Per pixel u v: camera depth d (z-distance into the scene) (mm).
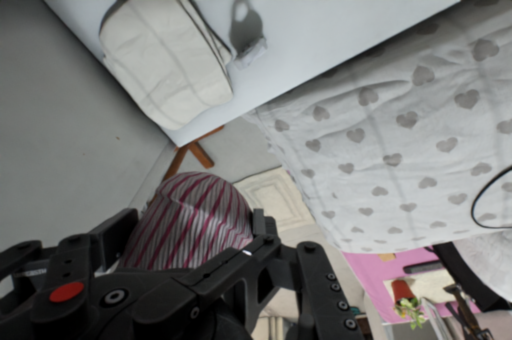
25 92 228
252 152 1425
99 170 263
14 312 96
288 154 386
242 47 301
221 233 138
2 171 190
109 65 311
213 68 299
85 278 74
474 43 257
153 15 267
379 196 360
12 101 215
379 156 320
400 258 1143
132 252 135
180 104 332
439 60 269
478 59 257
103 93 310
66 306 63
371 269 1214
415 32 296
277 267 105
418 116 284
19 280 103
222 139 1379
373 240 442
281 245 116
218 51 297
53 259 88
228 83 314
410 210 361
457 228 370
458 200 331
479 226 361
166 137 389
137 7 267
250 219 151
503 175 298
